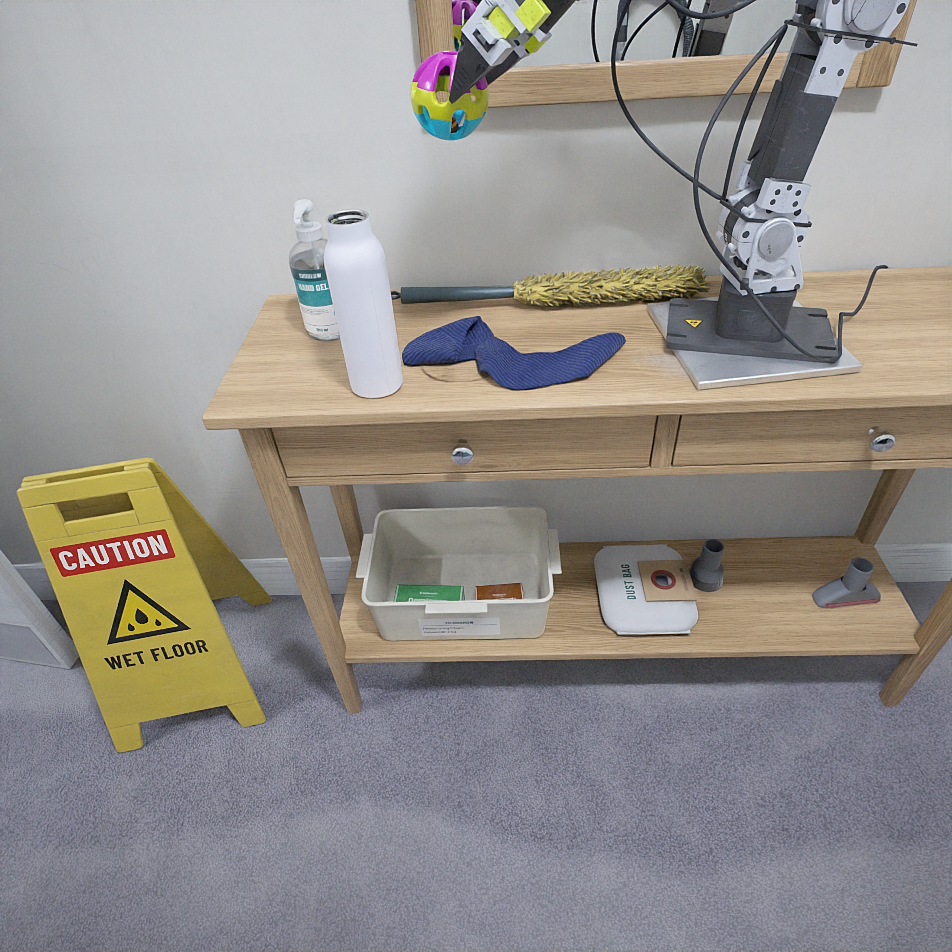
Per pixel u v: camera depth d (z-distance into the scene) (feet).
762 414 2.792
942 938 3.418
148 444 4.372
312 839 3.937
